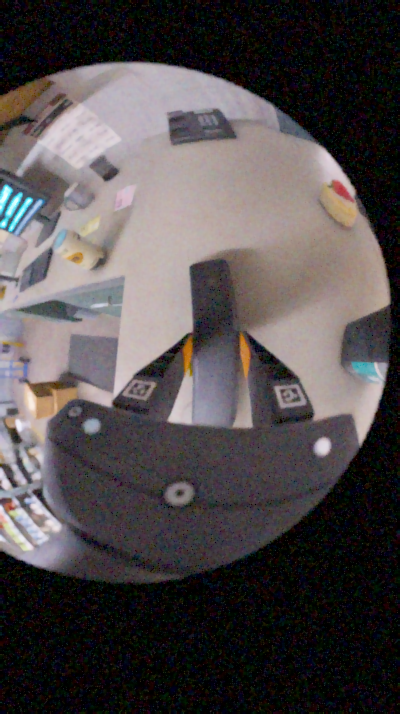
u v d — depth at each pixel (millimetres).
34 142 266
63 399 1524
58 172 481
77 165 456
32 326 2744
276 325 120
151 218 236
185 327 181
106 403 1435
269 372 59
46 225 715
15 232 680
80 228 478
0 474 1043
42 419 2170
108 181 462
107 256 365
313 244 86
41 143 284
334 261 65
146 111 185
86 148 366
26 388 1470
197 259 183
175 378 91
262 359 72
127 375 216
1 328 2660
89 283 385
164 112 180
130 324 227
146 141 312
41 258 605
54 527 529
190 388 165
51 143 301
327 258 74
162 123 235
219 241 167
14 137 191
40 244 718
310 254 92
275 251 123
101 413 52
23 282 696
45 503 1041
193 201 194
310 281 95
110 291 508
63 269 485
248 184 138
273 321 123
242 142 125
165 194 227
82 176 530
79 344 1776
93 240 412
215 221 172
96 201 467
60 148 341
